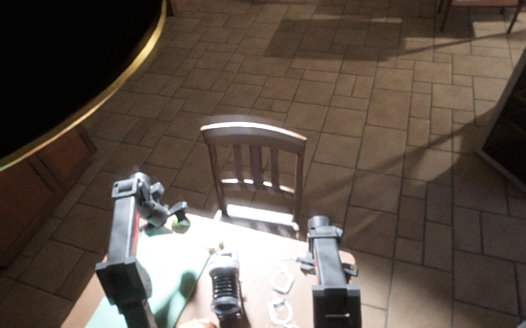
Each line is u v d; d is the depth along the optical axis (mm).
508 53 2916
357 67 3016
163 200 2335
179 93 3055
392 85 2819
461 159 2282
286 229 1563
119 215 863
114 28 276
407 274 1848
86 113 248
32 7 242
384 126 2543
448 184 2172
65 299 1968
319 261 753
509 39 3036
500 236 1923
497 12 3320
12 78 228
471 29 3191
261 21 3690
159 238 1266
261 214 1639
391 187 2204
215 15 3883
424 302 1750
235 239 1240
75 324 1108
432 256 1894
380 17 3489
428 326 1679
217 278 1014
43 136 232
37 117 231
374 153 2394
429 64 2937
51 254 2162
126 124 2869
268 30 3560
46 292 2007
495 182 2144
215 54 3385
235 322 1060
